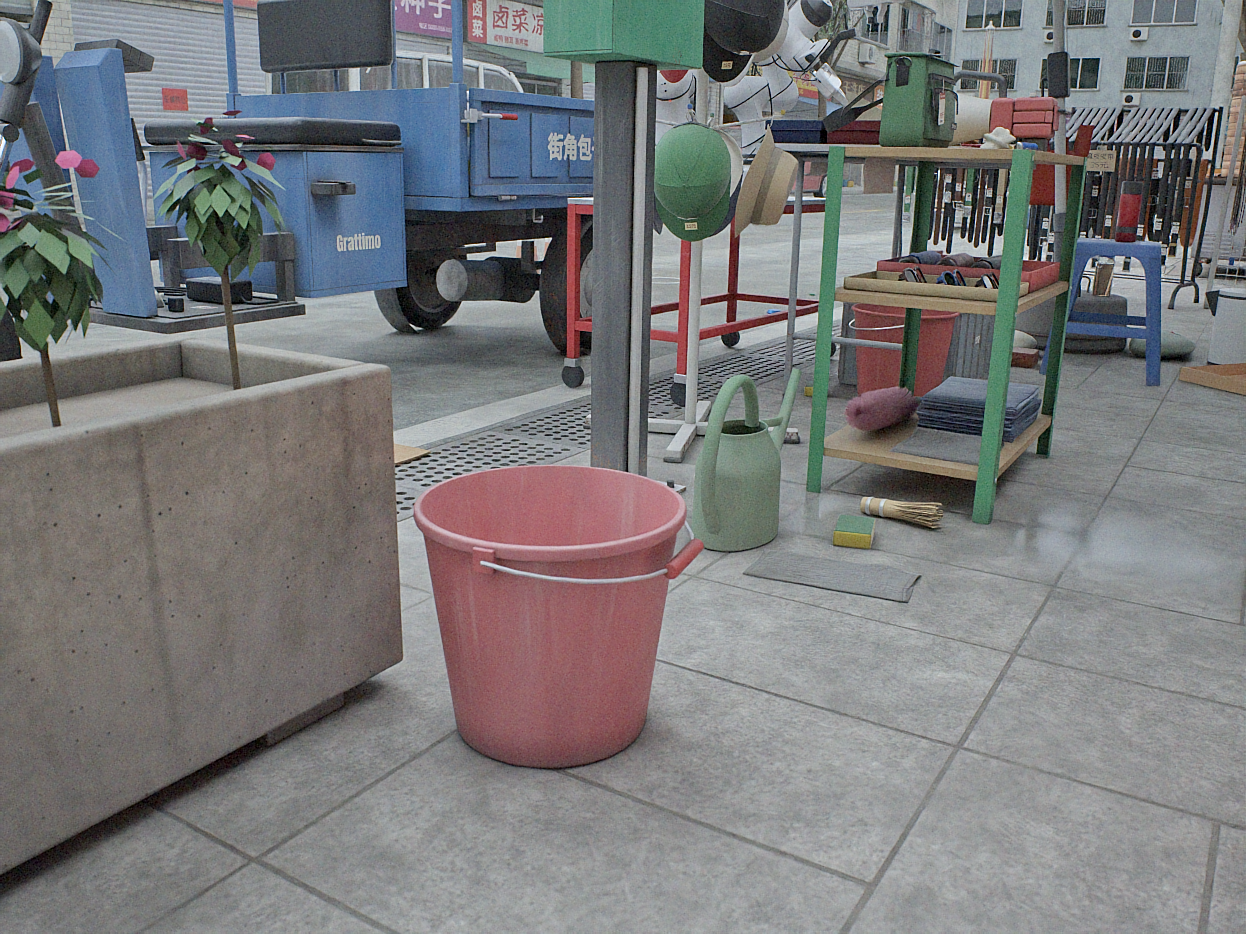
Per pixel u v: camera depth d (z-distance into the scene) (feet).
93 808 3.267
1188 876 3.296
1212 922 3.088
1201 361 12.779
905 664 4.735
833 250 6.770
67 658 3.113
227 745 3.696
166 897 3.125
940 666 4.719
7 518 2.888
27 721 3.032
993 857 3.392
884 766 3.916
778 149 7.899
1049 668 4.715
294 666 3.913
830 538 6.347
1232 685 4.565
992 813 3.630
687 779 3.816
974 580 5.725
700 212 7.573
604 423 6.839
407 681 4.497
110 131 7.638
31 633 3.002
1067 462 8.112
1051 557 6.089
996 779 3.837
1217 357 12.420
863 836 3.497
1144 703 4.406
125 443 3.168
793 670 4.662
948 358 10.306
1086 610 5.351
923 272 7.333
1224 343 12.317
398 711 4.248
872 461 6.964
